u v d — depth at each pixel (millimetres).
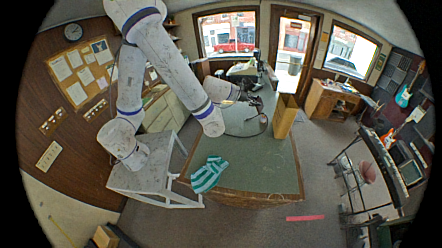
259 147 597
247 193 426
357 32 775
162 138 664
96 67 616
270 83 1230
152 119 1262
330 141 1513
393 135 675
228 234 841
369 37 680
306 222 782
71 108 443
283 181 439
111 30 619
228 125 748
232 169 517
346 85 1354
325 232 621
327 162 1224
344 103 1678
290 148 565
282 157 532
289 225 812
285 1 987
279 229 806
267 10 1186
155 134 697
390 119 824
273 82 1071
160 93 1367
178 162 1548
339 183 976
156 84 1605
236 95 543
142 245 655
